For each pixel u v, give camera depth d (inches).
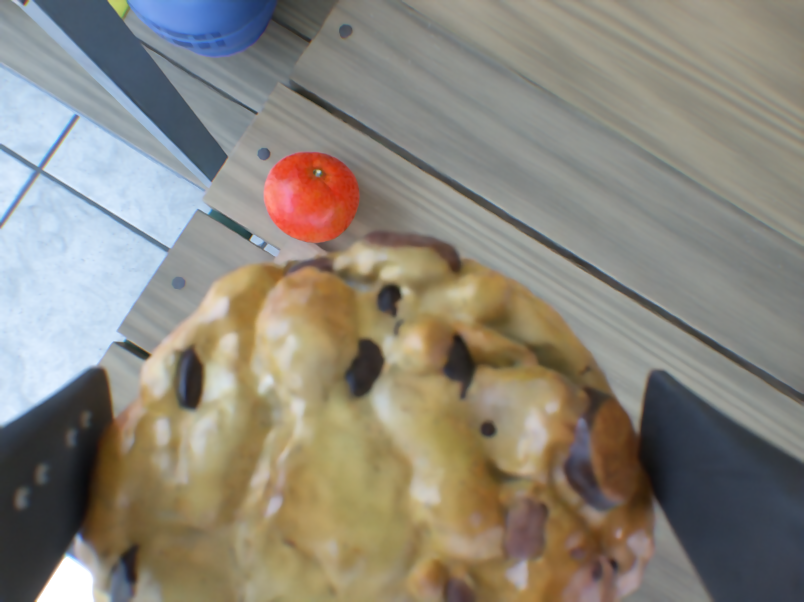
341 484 3.82
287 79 38.74
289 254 17.89
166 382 4.13
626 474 4.12
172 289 17.90
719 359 18.25
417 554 3.93
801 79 12.70
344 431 3.89
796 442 18.12
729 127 15.35
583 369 4.46
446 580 3.90
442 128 18.55
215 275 17.97
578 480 4.05
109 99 38.27
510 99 18.69
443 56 18.73
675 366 18.19
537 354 4.47
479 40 18.16
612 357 18.15
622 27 14.28
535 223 18.40
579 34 15.37
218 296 4.29
